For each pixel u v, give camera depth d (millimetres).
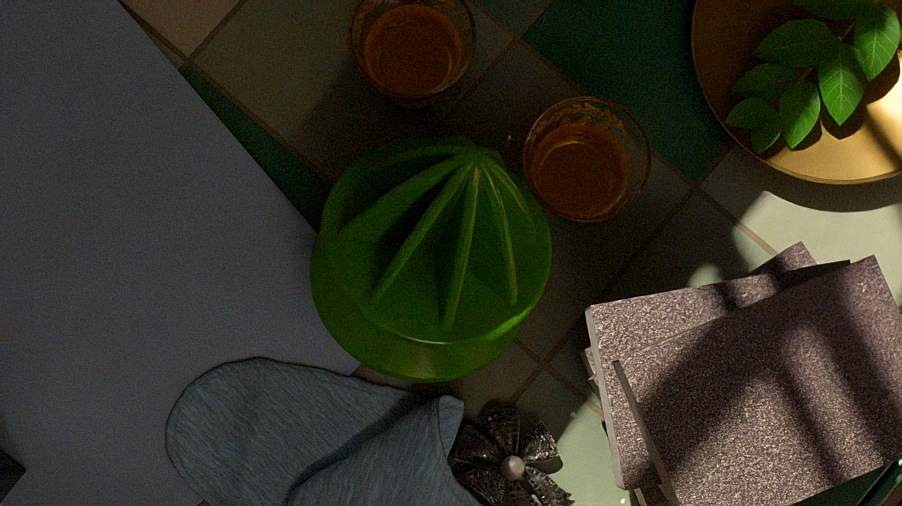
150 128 615
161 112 616
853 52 603
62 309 607
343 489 590
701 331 506
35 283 608
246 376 603
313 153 618
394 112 620
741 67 617
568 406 609
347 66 621
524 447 596
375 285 536
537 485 597
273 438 601
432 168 501
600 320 533
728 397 504
